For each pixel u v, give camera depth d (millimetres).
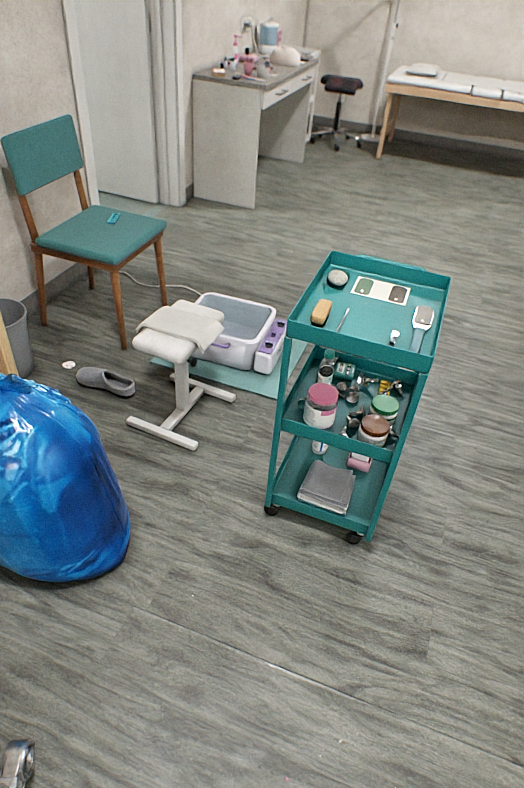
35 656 1400
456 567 1689
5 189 2230
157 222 2410
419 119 5246
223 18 3569
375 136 5334
